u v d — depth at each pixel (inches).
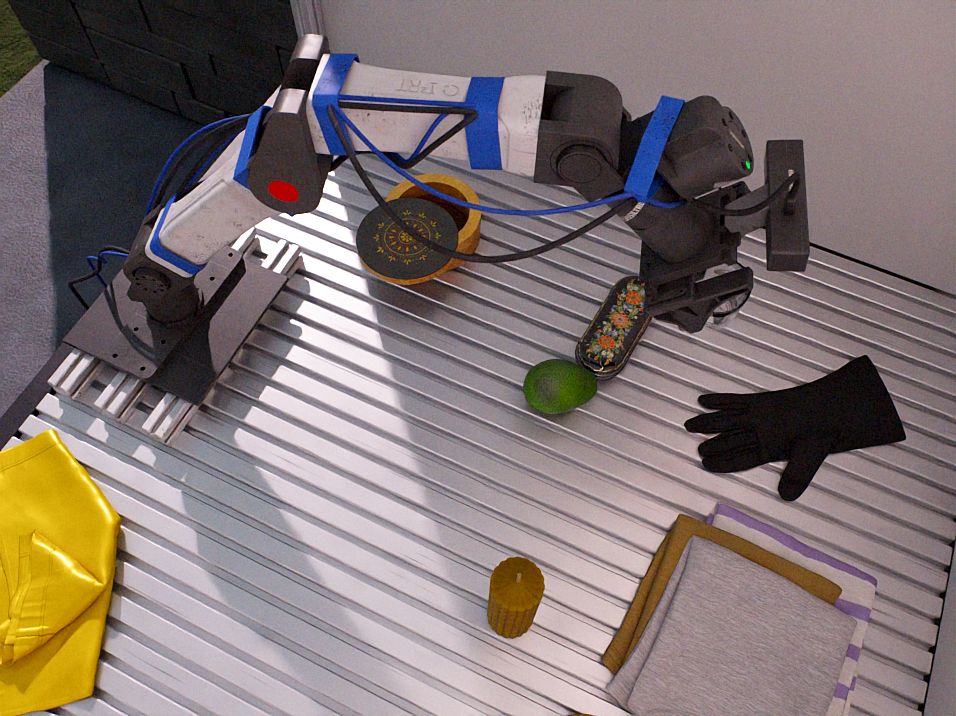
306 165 25.27
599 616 32.89
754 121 37.85
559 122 23.45
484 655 32.06
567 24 38.05
